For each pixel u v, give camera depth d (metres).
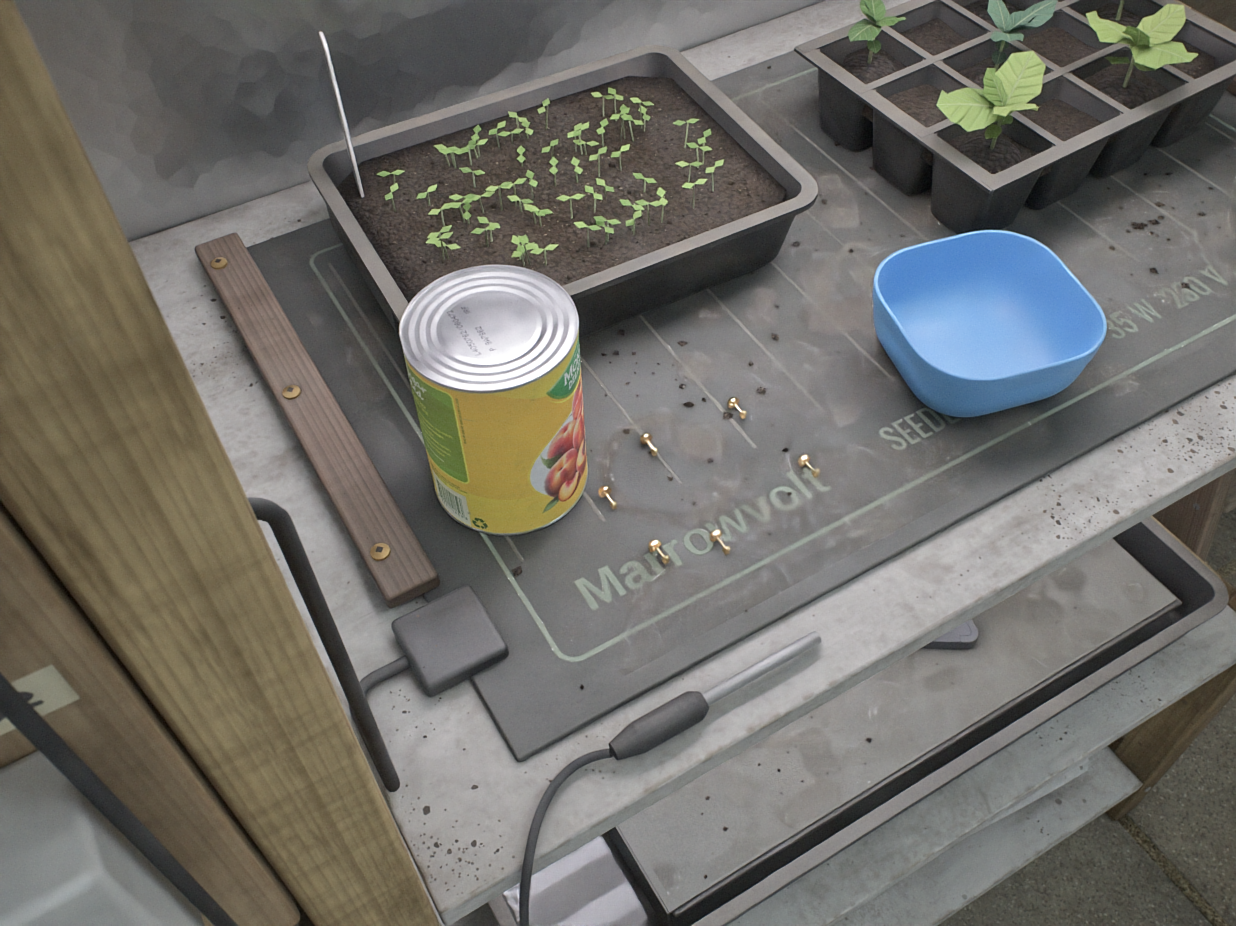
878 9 0.670
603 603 0.506
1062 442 0.560
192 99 0.638
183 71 0.625
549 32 0.729
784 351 0.604
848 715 0.899
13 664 0.214
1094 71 0.679
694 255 0.596
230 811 0.306
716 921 0.789
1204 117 0.701
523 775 0.460
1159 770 1.208
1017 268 0.600
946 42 0.710
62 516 0.198
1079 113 0.659
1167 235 0.656
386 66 0.685
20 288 0.166
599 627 0.499
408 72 0.696
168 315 0.635
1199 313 0.615
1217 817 1.322
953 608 0.506
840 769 0.871
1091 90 0.653
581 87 0.685
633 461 0.558
